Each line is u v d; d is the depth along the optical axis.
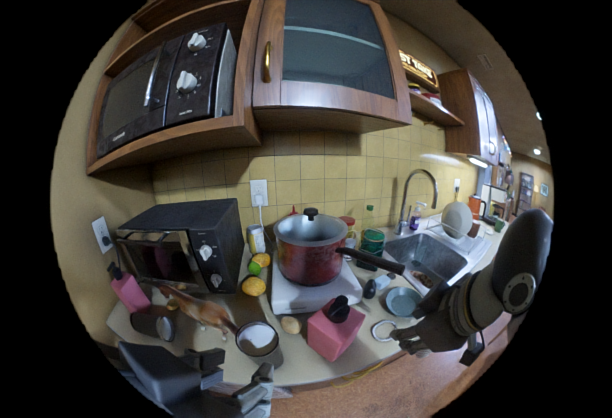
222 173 0.606
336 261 0.374
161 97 0.179
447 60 0.587
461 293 0.067
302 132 0.621
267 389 0.053
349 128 0.545
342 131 0.623
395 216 0.828
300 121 0.450
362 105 0.323
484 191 0.658
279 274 0.423
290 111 0.339
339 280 0.391
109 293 0.144
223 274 0.344
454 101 0.570
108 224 0.235
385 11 0.414
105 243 0.193
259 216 0.684
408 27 0.471
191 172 0.575
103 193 0.216
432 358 0.407
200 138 0.260
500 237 0.404
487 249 0.381
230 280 0.354
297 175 0.666
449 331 0.056
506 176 1.480
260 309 0.353
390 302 0.336
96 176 0.174
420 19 0.320
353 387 0.428
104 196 0.222
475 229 0.492
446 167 0.832
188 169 0.568
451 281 0.329
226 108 0.305
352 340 0.232
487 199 0.629
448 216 0.582
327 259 0.353
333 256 0.360
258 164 0.625
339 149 0.667
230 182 0.622
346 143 0.665
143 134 0.191
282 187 0.668
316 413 0.247
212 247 0.320
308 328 0.223
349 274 0.411
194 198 0.607
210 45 0.168
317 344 0.216
